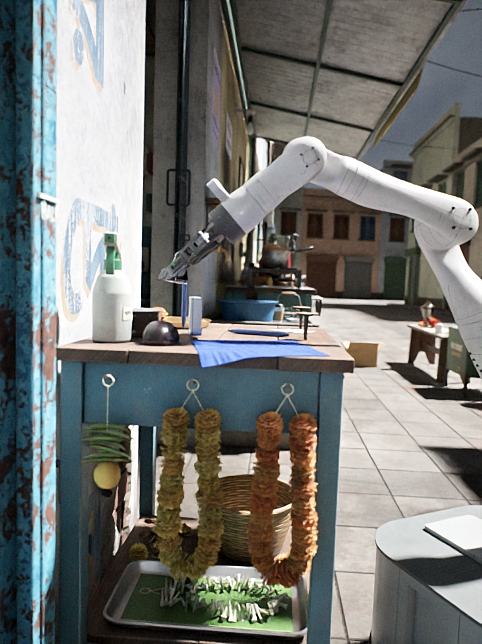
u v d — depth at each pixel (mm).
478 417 3487
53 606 774
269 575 795
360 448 2741
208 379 820
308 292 3213
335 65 3514
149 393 828
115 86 1166
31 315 675
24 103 717
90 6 1000
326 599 830
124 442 1375
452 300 1036
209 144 2705
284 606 966
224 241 3599
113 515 1317
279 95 4352
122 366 828
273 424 784
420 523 1222
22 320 741
